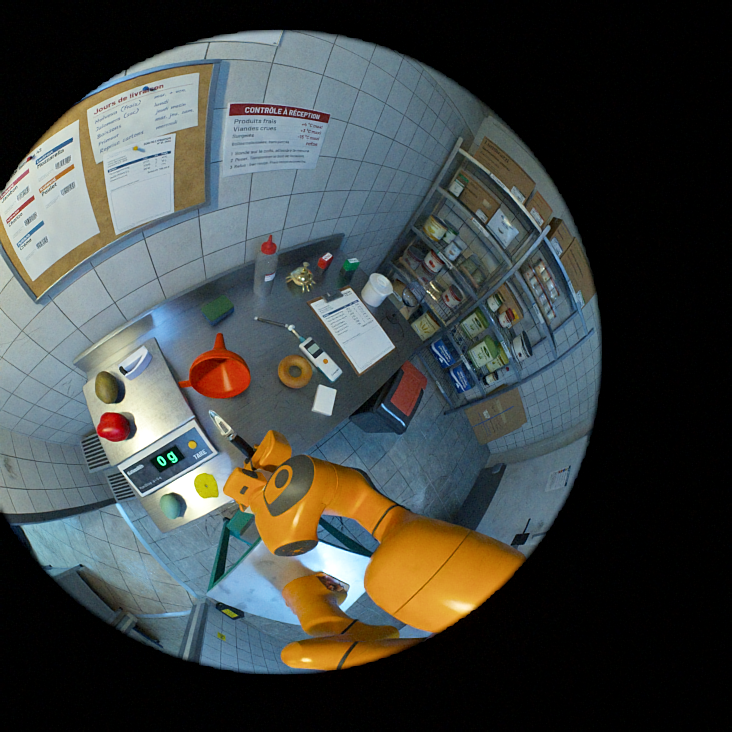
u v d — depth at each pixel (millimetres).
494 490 1014
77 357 491
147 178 282
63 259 268
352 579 389
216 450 535
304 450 596
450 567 56
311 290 831
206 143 284
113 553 746
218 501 497
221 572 466
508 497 754
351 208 797
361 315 819
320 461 310
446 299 1445
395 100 257
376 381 720
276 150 395
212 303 704
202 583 837
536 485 483
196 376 574
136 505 1030
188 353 656
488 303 981
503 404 1299
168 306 635
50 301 308
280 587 366
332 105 286
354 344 759
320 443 1453
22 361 298
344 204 750
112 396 434
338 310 808
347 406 669
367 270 1608
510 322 870
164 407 498
